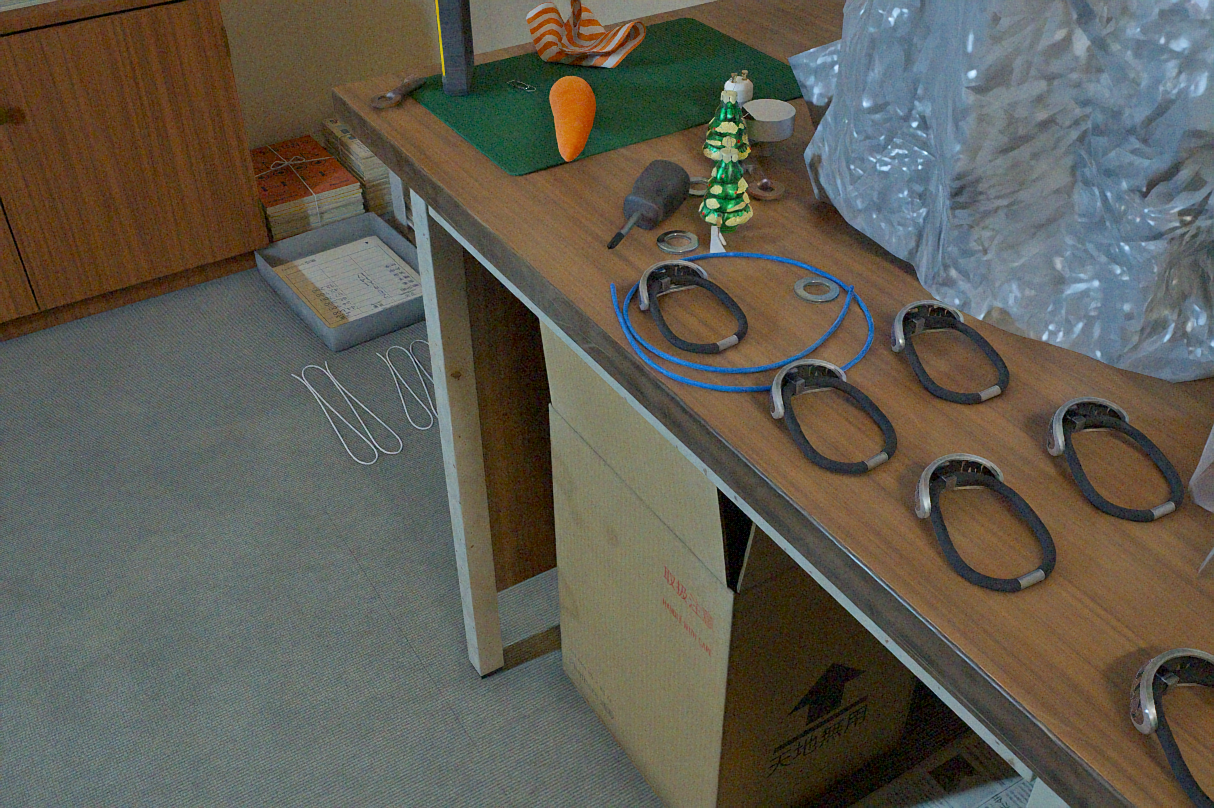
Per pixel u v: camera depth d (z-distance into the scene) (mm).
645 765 1282
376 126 963
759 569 962
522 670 1421
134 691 1397
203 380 1901
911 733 1342
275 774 1304
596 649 1292
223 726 1356
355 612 1497
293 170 2264
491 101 996
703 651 1049
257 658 1437
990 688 506
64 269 1953
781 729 1140
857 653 1142
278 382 1895
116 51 1816
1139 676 484
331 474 1713
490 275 1107
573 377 1072
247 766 1312
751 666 1043
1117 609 534
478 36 2355
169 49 1858
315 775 1303
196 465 1731
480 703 1382
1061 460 619
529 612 1496
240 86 2295
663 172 820
